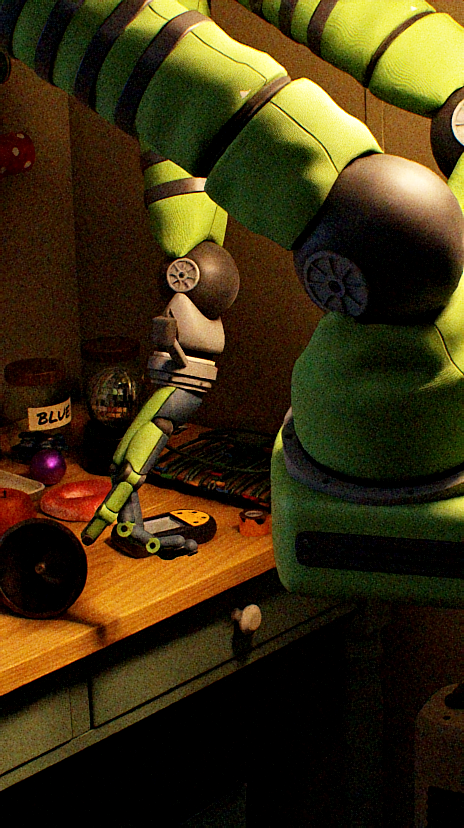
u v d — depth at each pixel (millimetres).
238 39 2336
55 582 2004
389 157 1320
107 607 1963
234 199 1319
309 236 1303
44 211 2554
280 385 2435
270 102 1298
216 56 1313
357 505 1374
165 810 2519
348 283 1296
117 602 1975
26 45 1343
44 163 2538
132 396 2332
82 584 1929
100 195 2555
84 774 2536
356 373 1334
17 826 2443
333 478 1389
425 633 2384
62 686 1946
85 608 1962
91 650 1916
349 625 2344
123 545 2099
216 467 2245
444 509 1357
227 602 2127
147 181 1865
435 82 1735
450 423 1349
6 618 1943
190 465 2295
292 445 1425
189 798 2487
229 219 2420
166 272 1841
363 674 2366
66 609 1933
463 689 2143
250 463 2313
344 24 1776
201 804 2476
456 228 1303
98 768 2558
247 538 2136
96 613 1949
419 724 2122
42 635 1900
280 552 1408
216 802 2375
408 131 2210
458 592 1367
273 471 1454
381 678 2446
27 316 2565
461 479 1370
